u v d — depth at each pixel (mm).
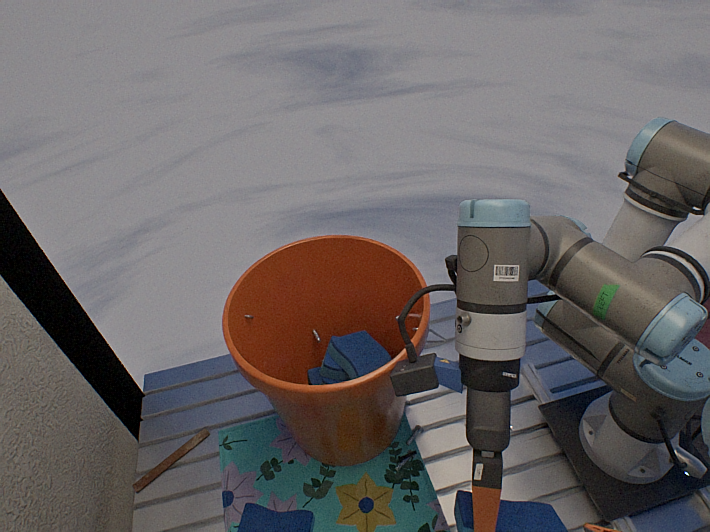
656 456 600
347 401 514
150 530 665
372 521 651
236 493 695
